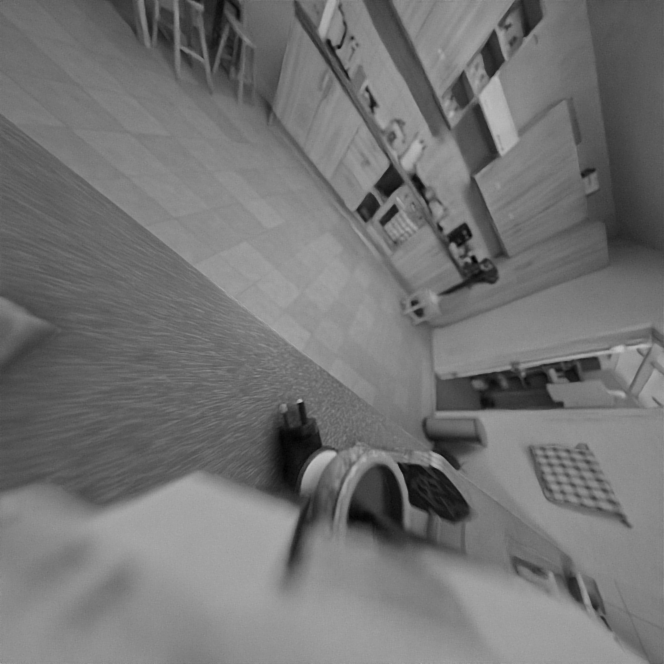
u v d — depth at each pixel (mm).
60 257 107
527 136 1546
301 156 2151
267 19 1714
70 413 91
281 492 80
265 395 165
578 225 1808
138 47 1177
